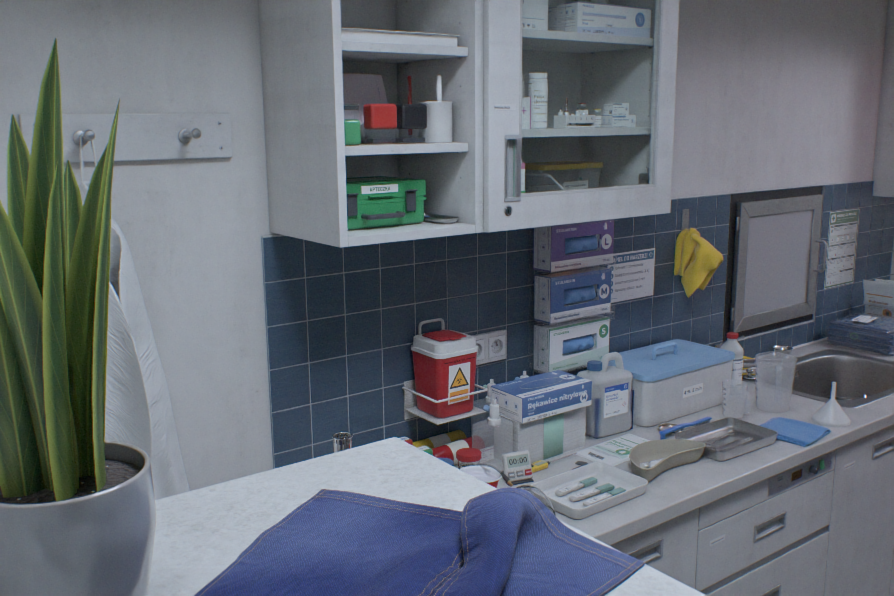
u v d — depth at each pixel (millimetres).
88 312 606
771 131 2965
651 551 1979
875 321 3256
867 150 3363
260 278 1908
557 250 2320
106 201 568
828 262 3301
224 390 1898
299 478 861
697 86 2695
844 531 2502
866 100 3302
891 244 3577
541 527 730
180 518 777
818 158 3165
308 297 1978
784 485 2259
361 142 1837
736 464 2164
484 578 626
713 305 2908
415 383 2167
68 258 626
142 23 1676
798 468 2288
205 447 1892
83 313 606
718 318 2936
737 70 2802
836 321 3296
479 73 1795
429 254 2165
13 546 558
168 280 1785
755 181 2955
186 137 1728
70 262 627
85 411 615
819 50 3062
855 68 3221
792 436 2317
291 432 2007
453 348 2085
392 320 2129
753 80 2861
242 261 1877
